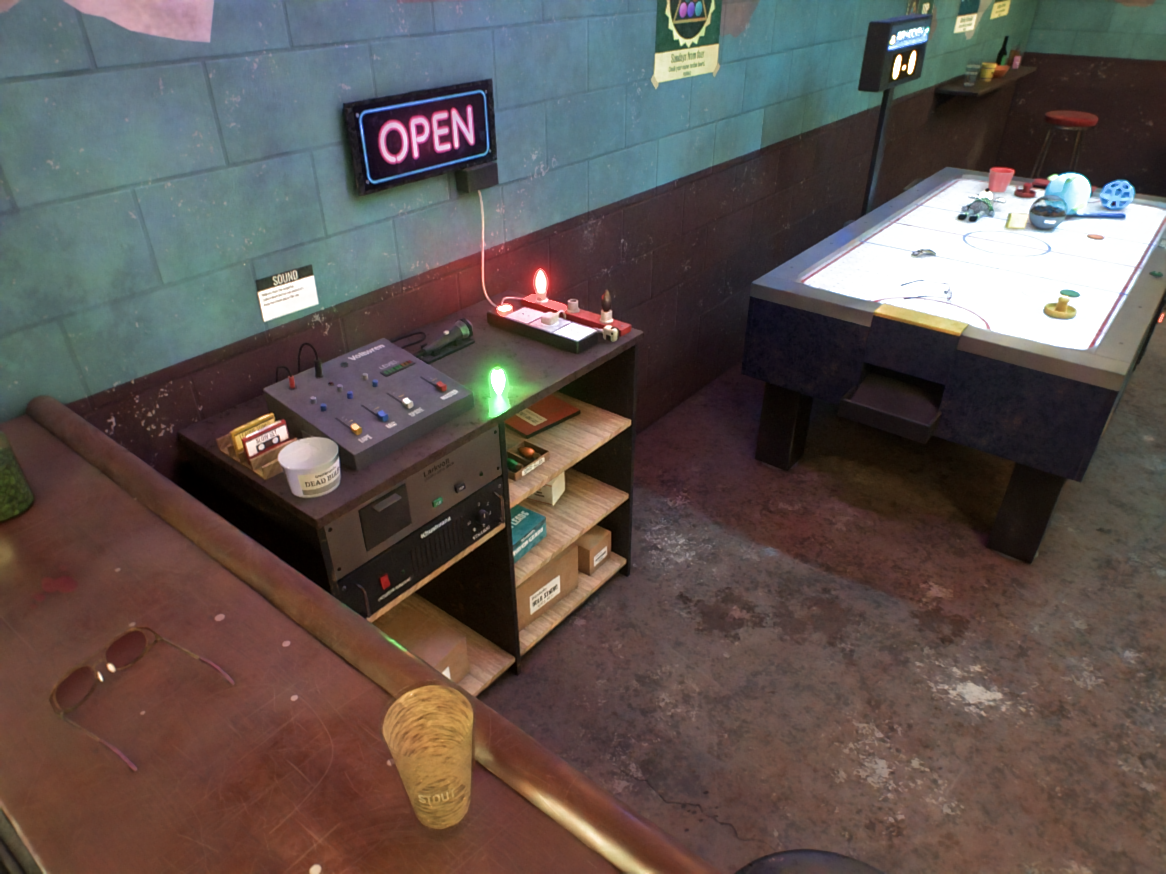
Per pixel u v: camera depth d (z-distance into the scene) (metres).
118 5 1.392
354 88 1.808
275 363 1.890
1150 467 3.186
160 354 1.663
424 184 2.060
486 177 2.156
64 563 1.116
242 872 0.741
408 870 0.741
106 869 0.744
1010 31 5.882
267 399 1.731
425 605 2.441
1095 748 2.079
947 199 3.706
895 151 4.792
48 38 1.329
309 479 1.501
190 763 0.840
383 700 0.909
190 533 1.156
